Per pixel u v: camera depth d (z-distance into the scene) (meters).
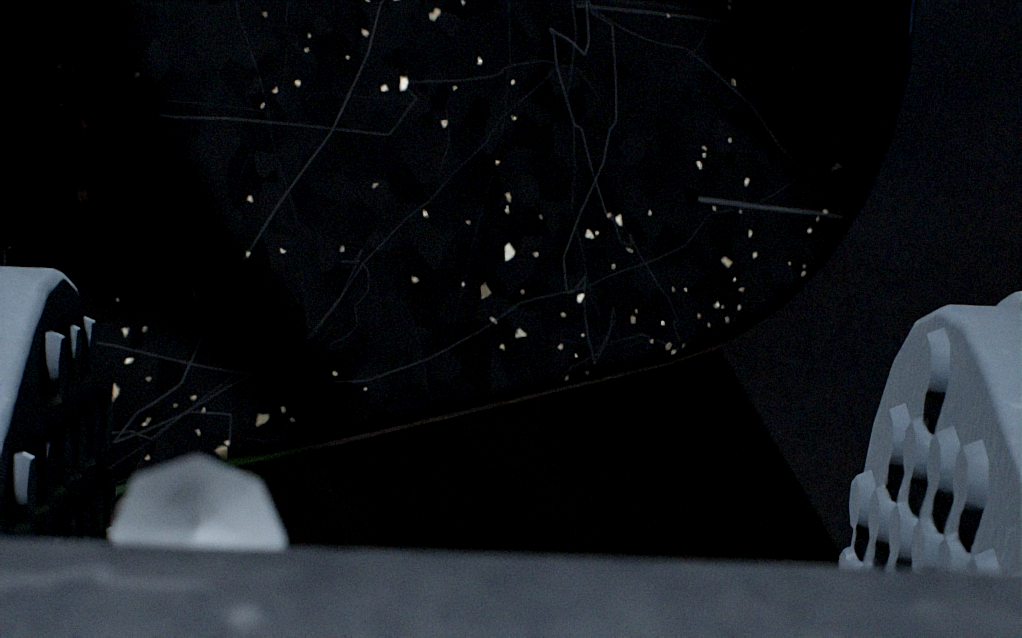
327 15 0.369
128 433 0.353
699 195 0.416
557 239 0.398
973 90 1.890
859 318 1.831
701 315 0.418
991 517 0.091
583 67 0.399
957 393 0.097
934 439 0.098
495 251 0.391
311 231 0.370
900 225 1.851
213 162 0.359
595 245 0.403
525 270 0.395
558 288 0.399
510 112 0.391
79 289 0.347
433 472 0.570
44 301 0.094
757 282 0.425
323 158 0.370
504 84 0.390
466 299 0.388
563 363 0.401
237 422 0.364
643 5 0.406
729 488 0.626
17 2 0.338
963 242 1.894
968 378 0.095
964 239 1.895
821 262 0.436
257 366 0.366
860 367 1.836
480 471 0.578
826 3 0.431
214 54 0.358
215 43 0.358
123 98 0.349
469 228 0.387
